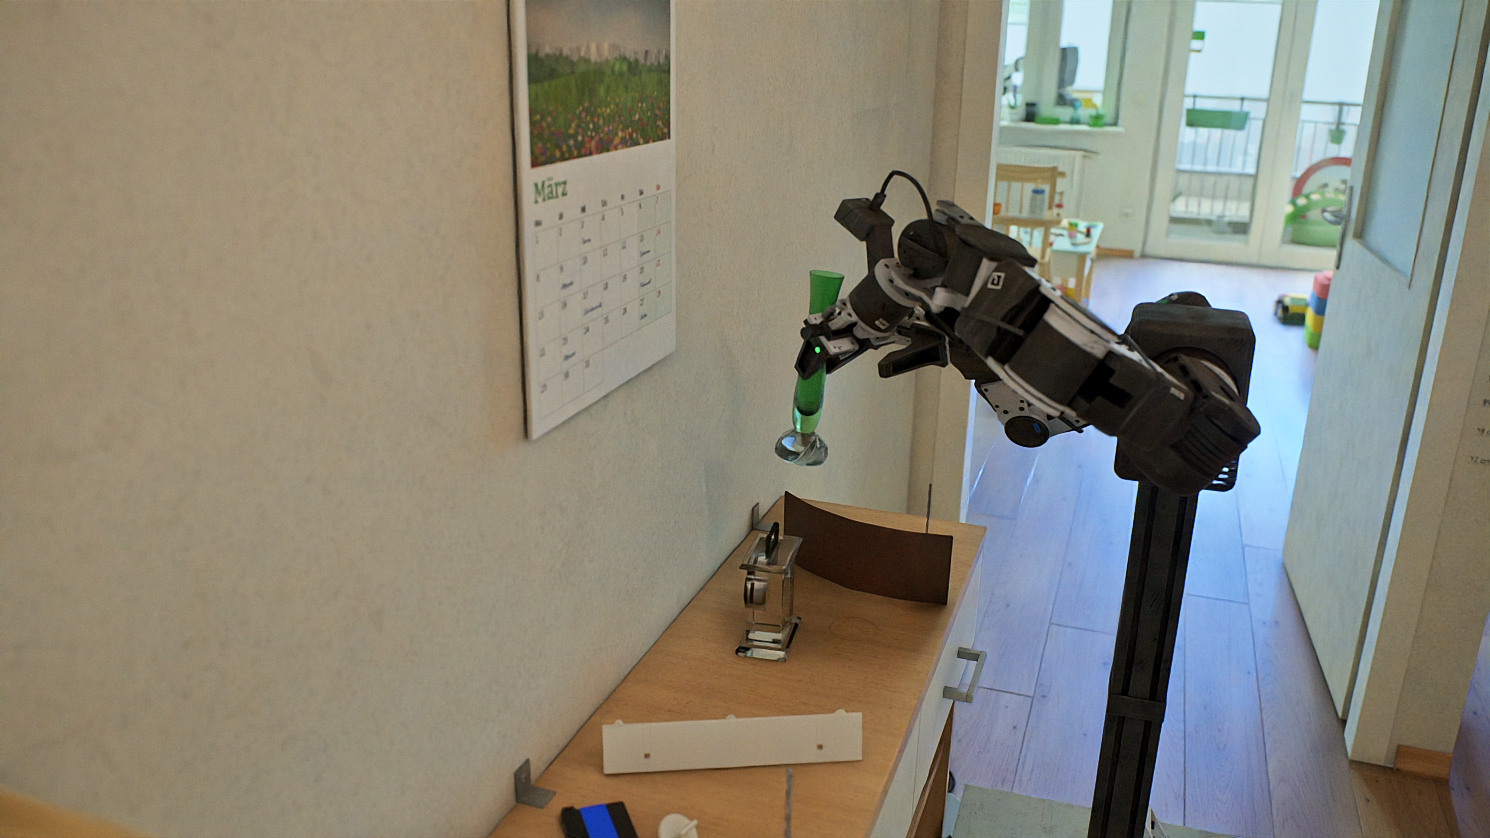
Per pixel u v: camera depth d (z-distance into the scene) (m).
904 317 1.148
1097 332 0.902
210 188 0.608
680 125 1.188
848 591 1.426
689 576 1.385
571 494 1.060
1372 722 2.533
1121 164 8.053
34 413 0.525
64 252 0.529
